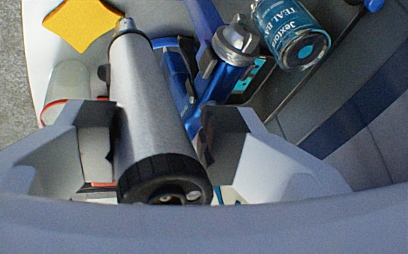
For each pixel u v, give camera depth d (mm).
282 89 624
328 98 520
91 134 59
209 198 60
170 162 53
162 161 53
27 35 379
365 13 403
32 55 421
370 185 418
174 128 65
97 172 65
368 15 397
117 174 58
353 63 451
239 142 67
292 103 624
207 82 255
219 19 273
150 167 52
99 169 65
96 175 66
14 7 1035
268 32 443
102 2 372
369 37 405
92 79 535
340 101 490
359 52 434
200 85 269
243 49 216
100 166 64
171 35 495
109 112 65
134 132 62
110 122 62
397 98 363
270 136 65
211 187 59
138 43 113
